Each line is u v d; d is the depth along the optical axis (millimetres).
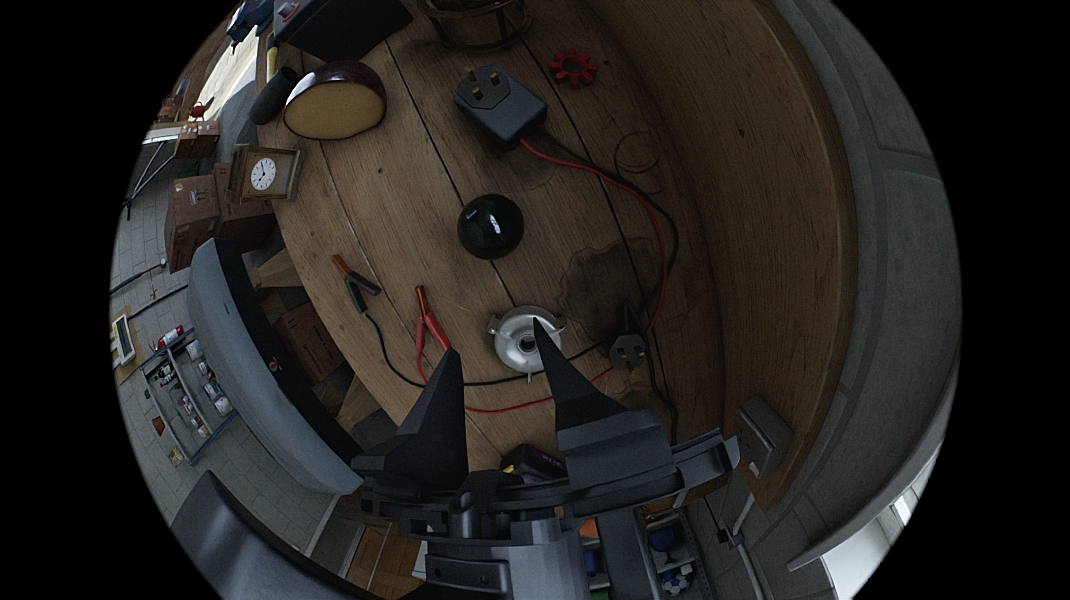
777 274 169
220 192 533
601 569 1439
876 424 66
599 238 285
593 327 325
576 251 291
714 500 662
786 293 164
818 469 152
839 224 81
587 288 306
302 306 1128
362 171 253
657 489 66
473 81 180
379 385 367
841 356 117
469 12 121
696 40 101
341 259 288
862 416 89
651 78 194
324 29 93
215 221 547
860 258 86
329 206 266
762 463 196
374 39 164
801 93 56
